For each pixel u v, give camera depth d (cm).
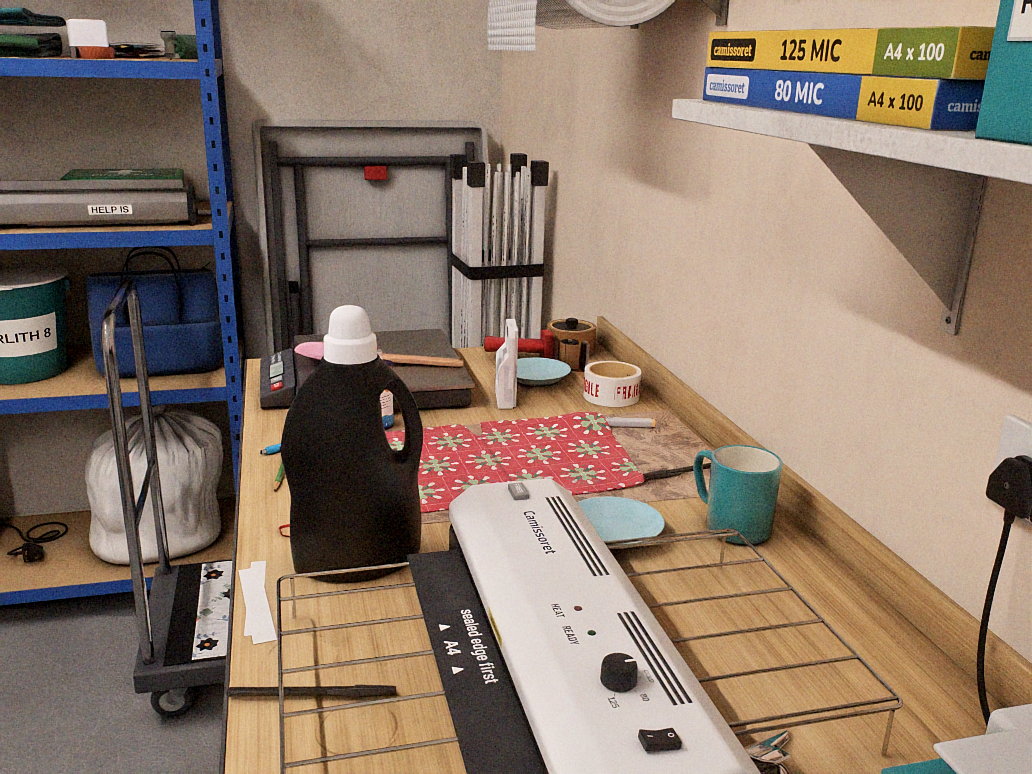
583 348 164.3
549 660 72.6
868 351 103.7
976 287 87.0
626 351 168.1
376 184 249.7
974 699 83.5
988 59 55.2
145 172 230.7
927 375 94.4
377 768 73.7
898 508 100.2
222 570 229.3
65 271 225.5
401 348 161.7
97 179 208.3
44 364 223.1
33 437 259.2
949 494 92.3
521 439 135.8
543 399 152.5
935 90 56.0
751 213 127.3
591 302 195.2
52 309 220.9
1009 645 85.7
